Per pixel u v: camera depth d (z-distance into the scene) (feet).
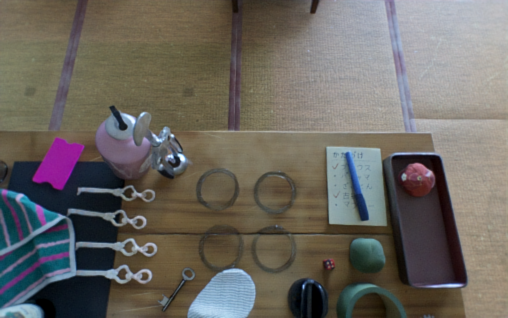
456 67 4.559
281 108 4.309
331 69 4.519
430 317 1.427
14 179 1.599
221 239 1.532
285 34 4.703
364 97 4.382
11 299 1.414
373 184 1.617
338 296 1.458
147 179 1.622
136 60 4.520
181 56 4.553
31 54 4.527
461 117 4.301
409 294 1.465
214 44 4.627
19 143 1.675
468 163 4.091
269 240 1.534
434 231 1.545
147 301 1.440
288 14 4.823
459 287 1.387
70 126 4.179
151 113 4.258
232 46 4.616
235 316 1.349
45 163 1.613
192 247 1.519
